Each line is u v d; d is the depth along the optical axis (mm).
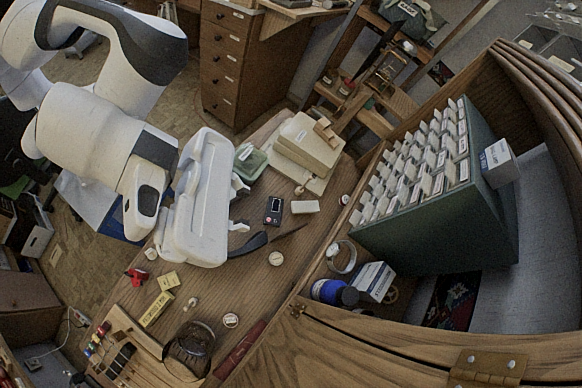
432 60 544
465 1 420
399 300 405
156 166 172
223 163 287
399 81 1029
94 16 78
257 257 521
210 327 423
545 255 174
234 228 274
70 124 97
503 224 176
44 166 468
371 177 486
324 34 1028
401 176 354
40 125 73
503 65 159
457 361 61
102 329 272
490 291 257
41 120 72
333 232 409
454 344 71
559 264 136
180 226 198
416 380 72
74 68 1006
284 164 618
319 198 635
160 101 1262
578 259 99
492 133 287
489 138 258
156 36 127
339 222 420
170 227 200
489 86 266
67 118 93
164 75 168
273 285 510
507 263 192
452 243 246
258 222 552
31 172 360
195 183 222
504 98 256
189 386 329
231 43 727
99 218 524
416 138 445
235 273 490
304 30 946
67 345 511
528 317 149
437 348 79
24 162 302
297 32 913
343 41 756
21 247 432
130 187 162
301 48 1122
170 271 436
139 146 155
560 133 57
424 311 380
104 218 537
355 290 273
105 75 130
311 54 1200
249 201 562
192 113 1321
